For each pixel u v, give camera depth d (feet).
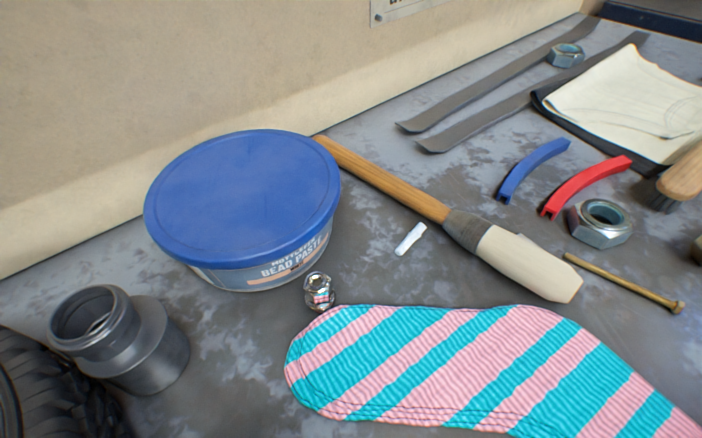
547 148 1.275
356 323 0.856
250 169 0.990
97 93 0.892
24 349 0.618
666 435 0.681
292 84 1.237
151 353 0.691
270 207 0.886
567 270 0.844
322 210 0.866
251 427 0.737
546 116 1.484
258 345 0.855
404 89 1.632
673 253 0.996
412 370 0.778
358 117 1.527
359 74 1.407
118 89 0.916
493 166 1.277
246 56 1.078
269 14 1.050
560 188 1.133
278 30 1.095
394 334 0.835
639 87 1.534
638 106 1.433
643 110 1.412
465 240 0.971
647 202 1.132
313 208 0.878
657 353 0.811
